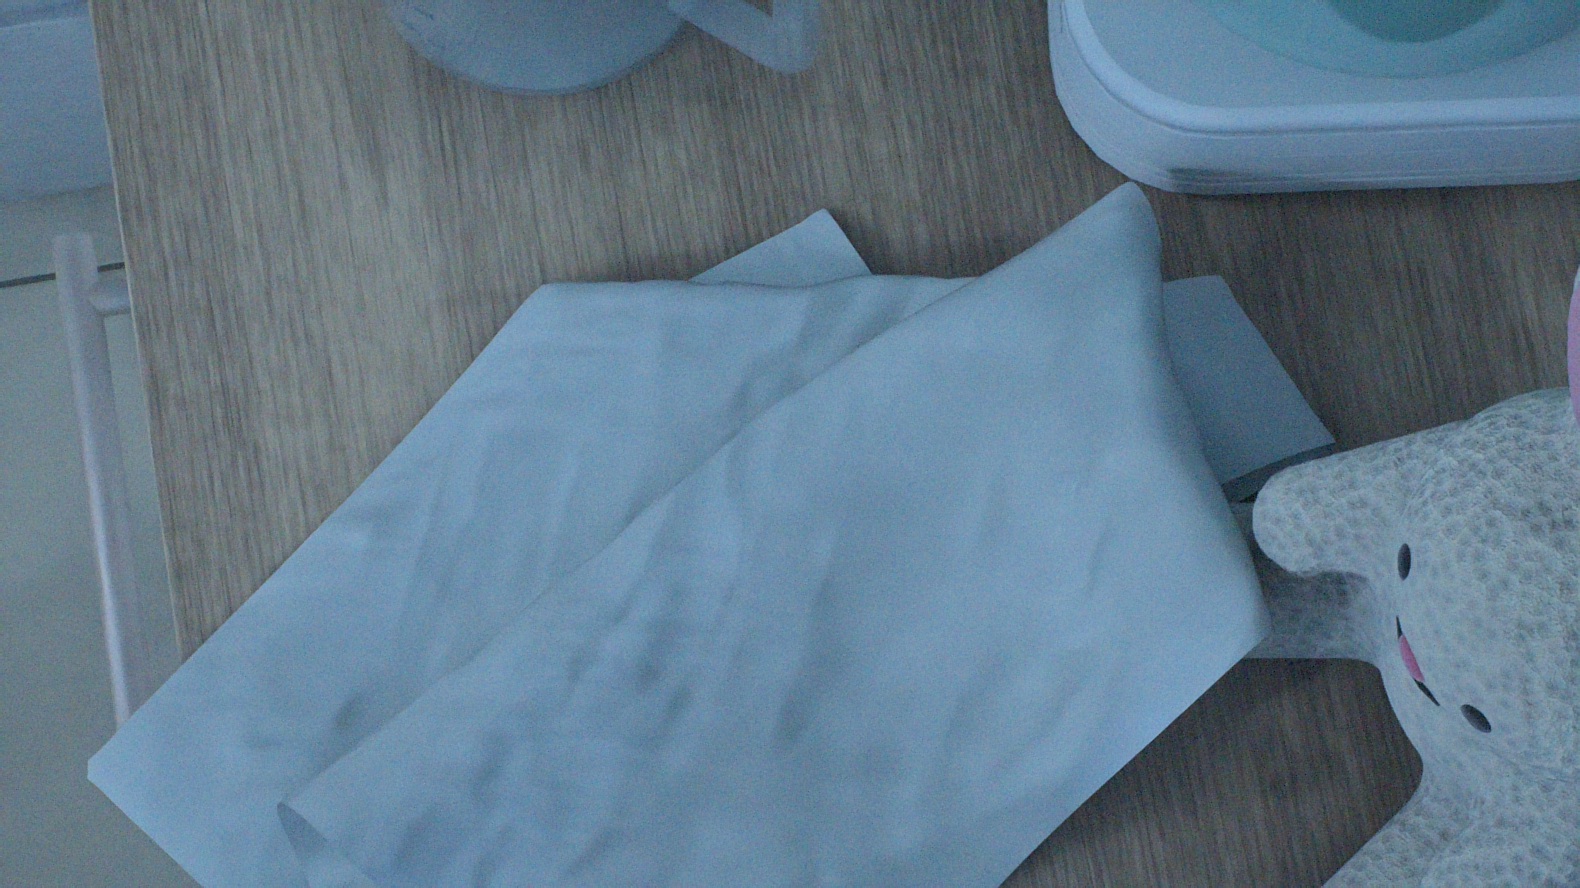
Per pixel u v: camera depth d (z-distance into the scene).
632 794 0.989
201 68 1.063
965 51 1.062
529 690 0.978
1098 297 0.989
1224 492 1.022
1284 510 0.959
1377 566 0.951
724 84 1.060
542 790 0.982
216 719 1.013
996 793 1.006
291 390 1.041
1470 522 0.862
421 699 0.987
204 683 1.017
